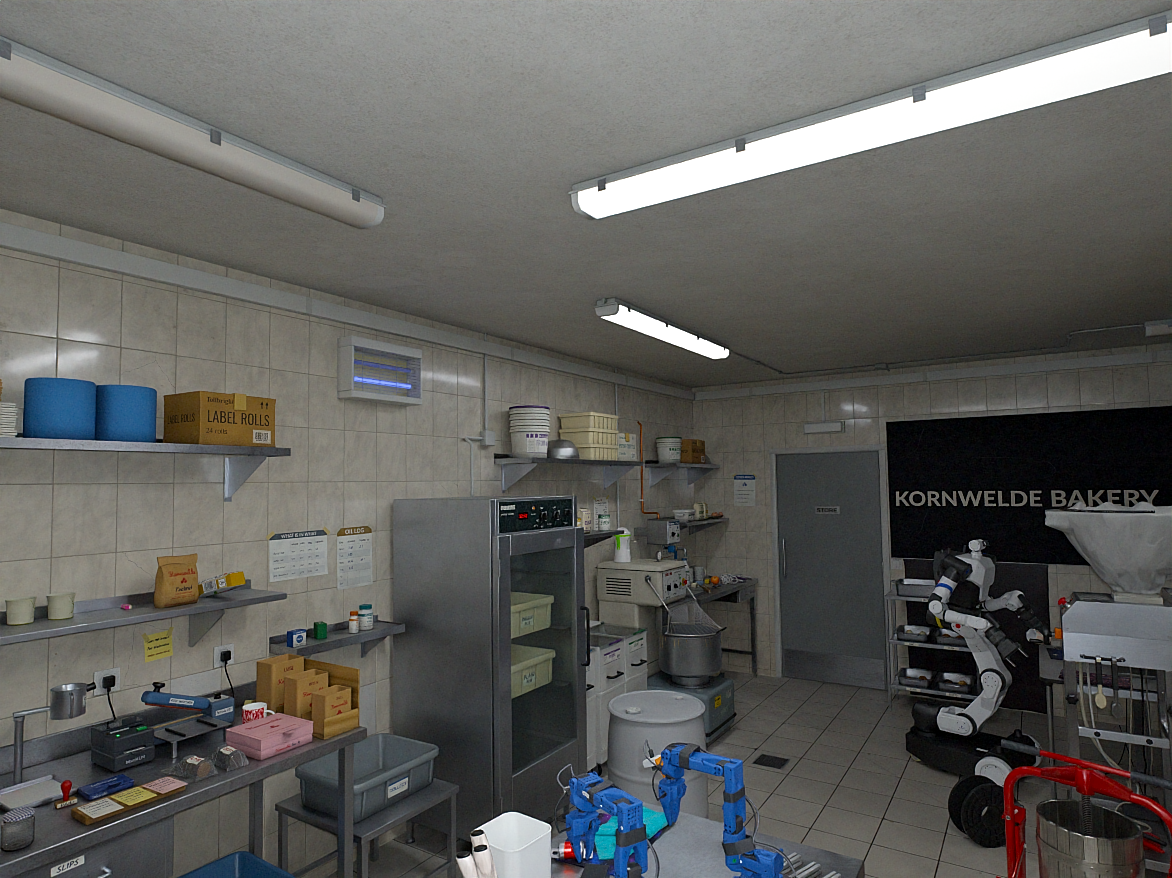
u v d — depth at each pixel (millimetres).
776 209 2425
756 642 6437
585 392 5308
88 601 2466
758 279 3264
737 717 5330
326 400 3354
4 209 2325
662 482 6340
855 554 6086
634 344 4753
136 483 2631
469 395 4210
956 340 4784
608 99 1714
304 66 1561
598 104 1736
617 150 1977
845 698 5754
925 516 5777
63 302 2455
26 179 2104
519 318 3959
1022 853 2579
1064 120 1849
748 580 6357
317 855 3207
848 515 6130
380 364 3506
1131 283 3429
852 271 3161
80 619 2317
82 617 2353
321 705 2550
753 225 2574
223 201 2287
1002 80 1557
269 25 1421
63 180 2115
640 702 3412
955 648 5207
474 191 2239
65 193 2207
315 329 3319
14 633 2103
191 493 2799
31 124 1790
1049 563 5304
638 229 2597
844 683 6092
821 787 4095
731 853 1528
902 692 5839
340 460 3407
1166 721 3365
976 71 1592
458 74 1600
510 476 4408
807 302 3700
